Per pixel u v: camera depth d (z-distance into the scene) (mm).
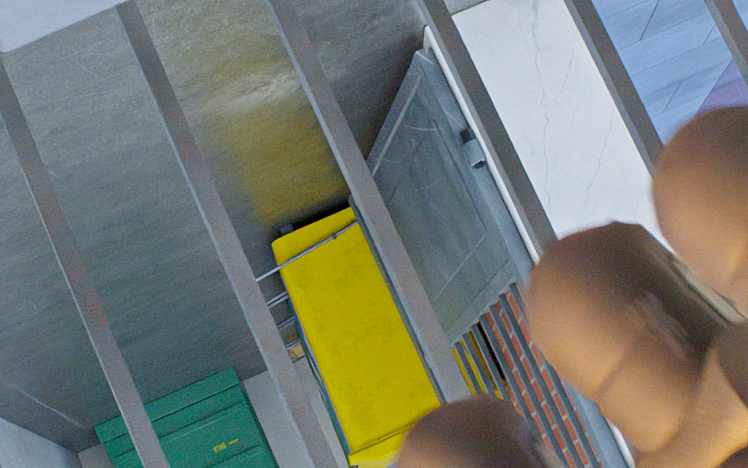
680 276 145
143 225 4484
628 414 143
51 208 1230
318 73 1283
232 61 3551
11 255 4199
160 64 1270
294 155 4481
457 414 151
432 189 4233
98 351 1207
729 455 136
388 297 5129
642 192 3817
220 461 7224
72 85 3268
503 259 3928
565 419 4405
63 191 3890
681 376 139
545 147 3839
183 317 5865
